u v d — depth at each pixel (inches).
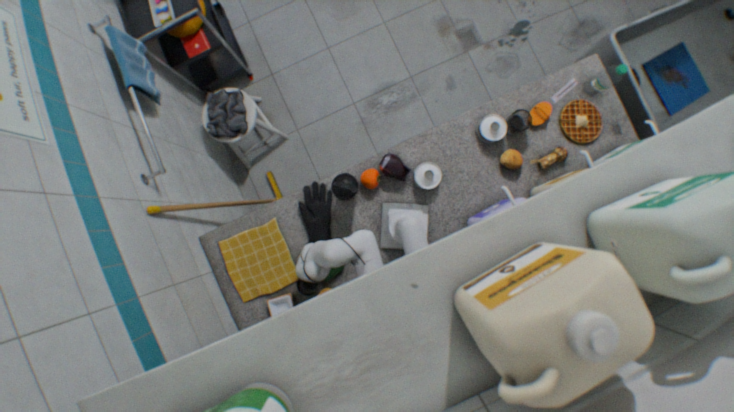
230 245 59.34
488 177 58.72
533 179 58.49
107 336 32.85
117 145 48.32
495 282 21.39
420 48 95.77
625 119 58.40
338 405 24.78
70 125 40.11
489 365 24.58
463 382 24.59
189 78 91.60
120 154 48.19
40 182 32.49
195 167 71.65
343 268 58.84
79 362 28.47
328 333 25.00
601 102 58.64
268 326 25.14
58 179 35.05
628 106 62.01
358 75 95.97
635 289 15.94
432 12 96.07
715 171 24.58
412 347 24.79
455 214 58.65
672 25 71.95
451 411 24.04
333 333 24.99
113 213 41.73
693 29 71.79
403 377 24.73
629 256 20.72
